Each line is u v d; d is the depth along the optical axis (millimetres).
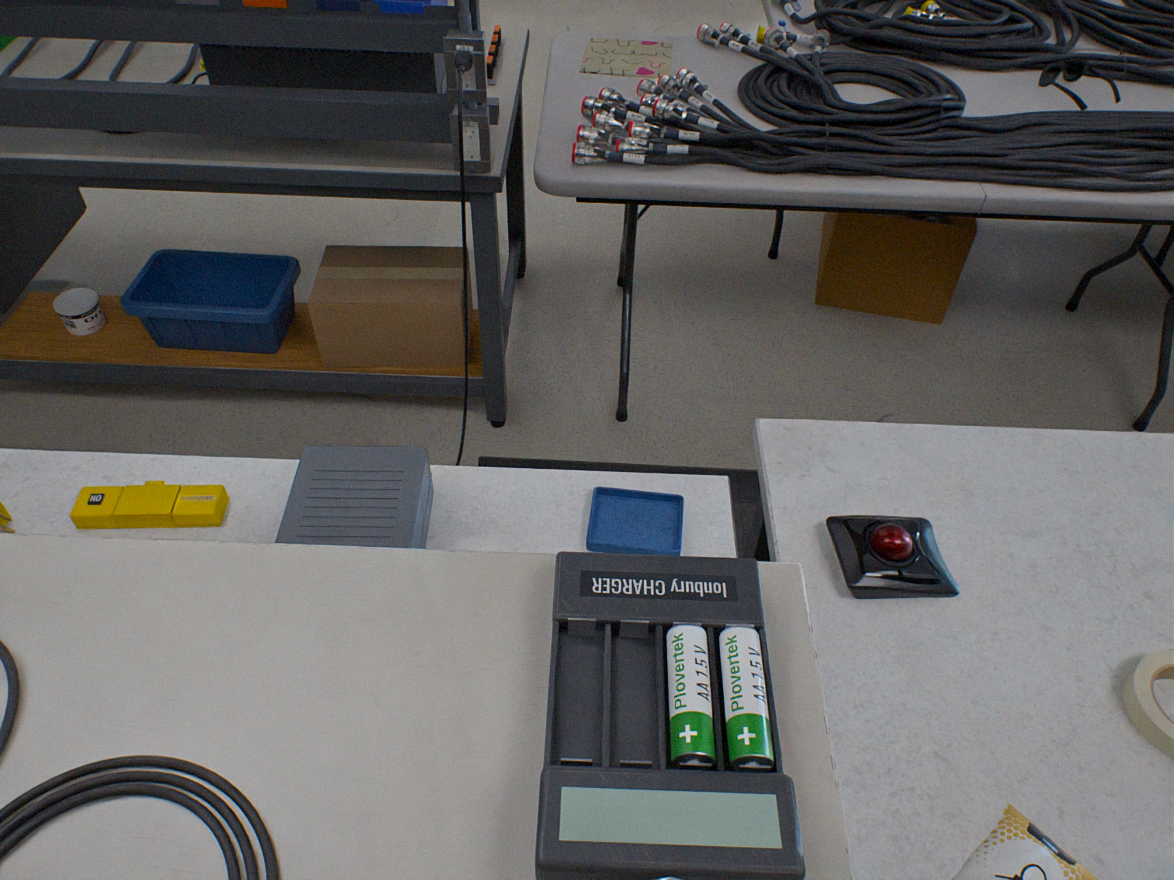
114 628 346
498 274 2007
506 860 290
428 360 2250
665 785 279
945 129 1974
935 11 2414
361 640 346
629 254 2216
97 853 288
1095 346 2658
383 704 327
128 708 323
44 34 1662
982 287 2851
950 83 2105
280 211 3044
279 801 302
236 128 1755
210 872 285
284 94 1722
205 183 1868
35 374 2262
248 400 2393
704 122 1878
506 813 301
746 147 1888
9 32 1661
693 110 1967
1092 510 1066
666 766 296
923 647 928
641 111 1971
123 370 2247
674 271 2864
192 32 1653
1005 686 899
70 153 1818
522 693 332
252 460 1029
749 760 292
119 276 2761
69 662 335
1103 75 2147
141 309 2155
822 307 2753
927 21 2270
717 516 991
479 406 2403
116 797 301
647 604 338
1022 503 1070
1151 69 2178
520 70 2158
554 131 1943
